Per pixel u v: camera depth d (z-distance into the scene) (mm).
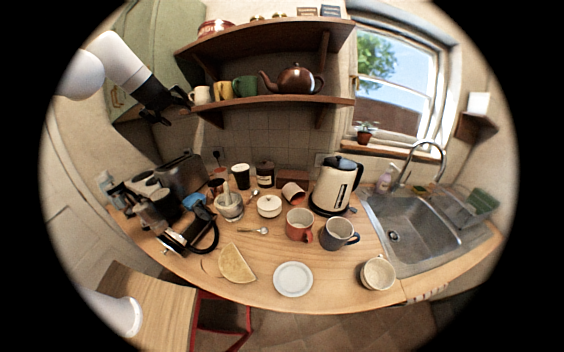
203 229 313
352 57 385
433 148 458
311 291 188
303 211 348
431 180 491
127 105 257
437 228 276
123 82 85
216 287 187
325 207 402
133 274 139
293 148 579
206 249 267
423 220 374
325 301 160
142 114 181
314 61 355
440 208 330
